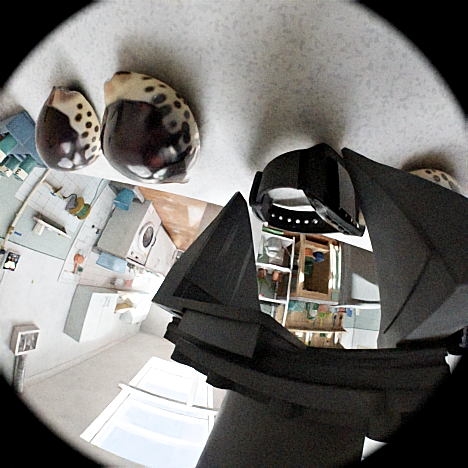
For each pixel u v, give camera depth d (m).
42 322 0.896
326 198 0.055
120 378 1.468
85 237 1.502
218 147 0.090
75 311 1.311
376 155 0.060
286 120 0.063
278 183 0.068
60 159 0.066
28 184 0.690
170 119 0.055
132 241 1.774
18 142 0.065
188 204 1.896
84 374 1.172
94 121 0.071
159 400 1.300
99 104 0.066
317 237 1.855
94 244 1.698
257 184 0.090
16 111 0.056
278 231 1.930
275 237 1.954
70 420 0.496
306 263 1.930
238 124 0.073
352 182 0.064
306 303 1.888
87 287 1.551
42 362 0.783
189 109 0.062
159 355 2.675
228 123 0.073
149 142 0.054
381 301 0.050
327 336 1.714
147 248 2.196
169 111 0.053
